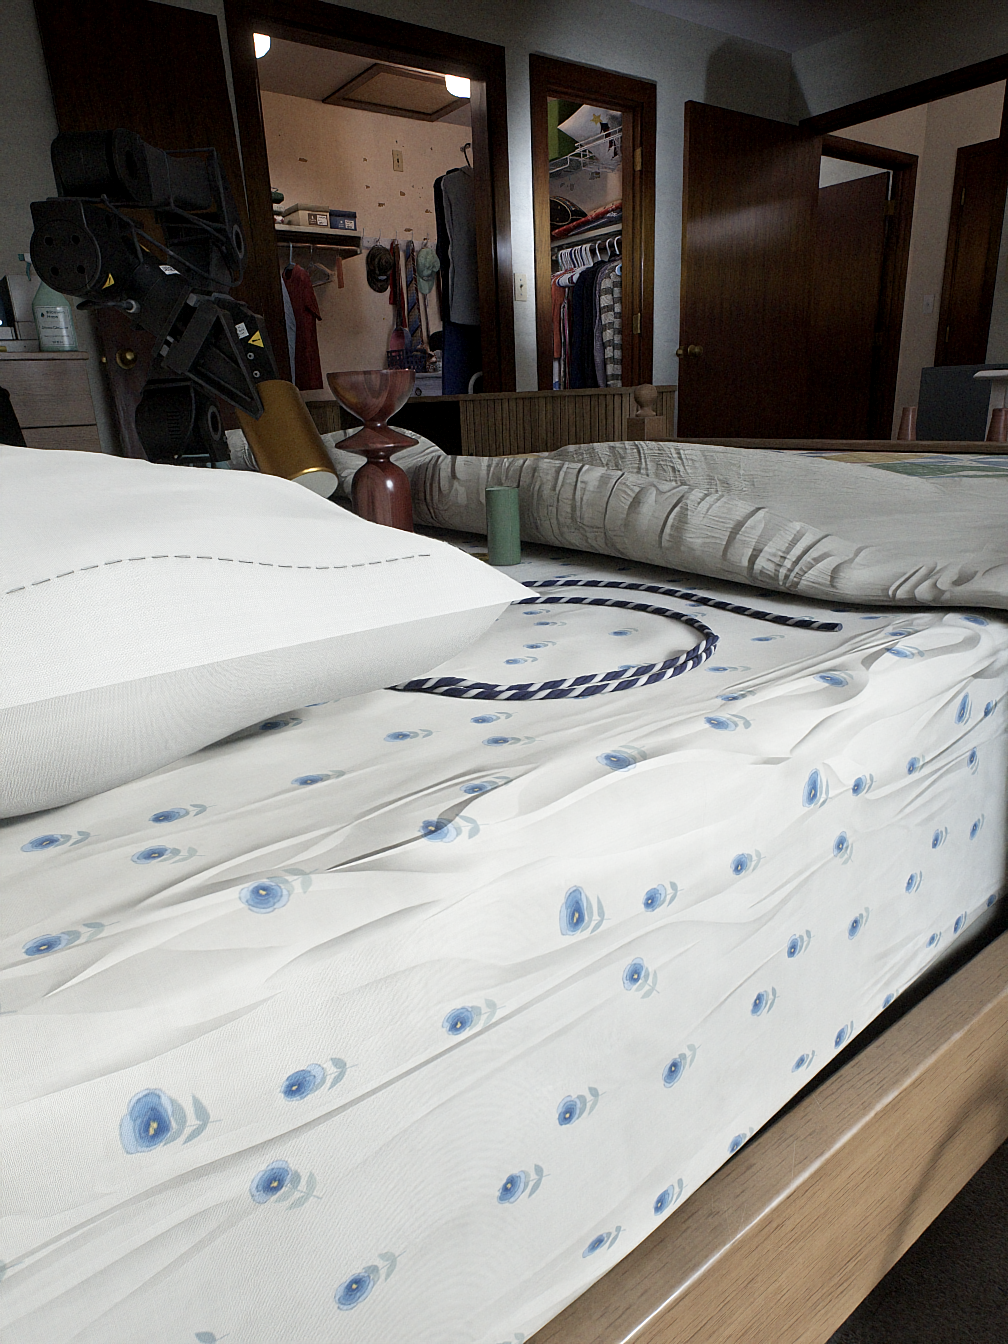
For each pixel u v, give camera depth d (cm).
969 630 46.0
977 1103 50.0
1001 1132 54.2
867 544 63.9
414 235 541.2
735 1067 36.4
